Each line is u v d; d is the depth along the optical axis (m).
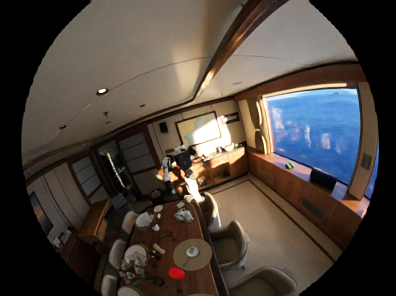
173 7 0.125
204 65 0.610
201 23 0.222
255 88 1.775
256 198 1.974
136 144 2.565
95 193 2.000
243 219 1.610
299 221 0.995
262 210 1.625
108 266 0.595
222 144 2.947
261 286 0.242
